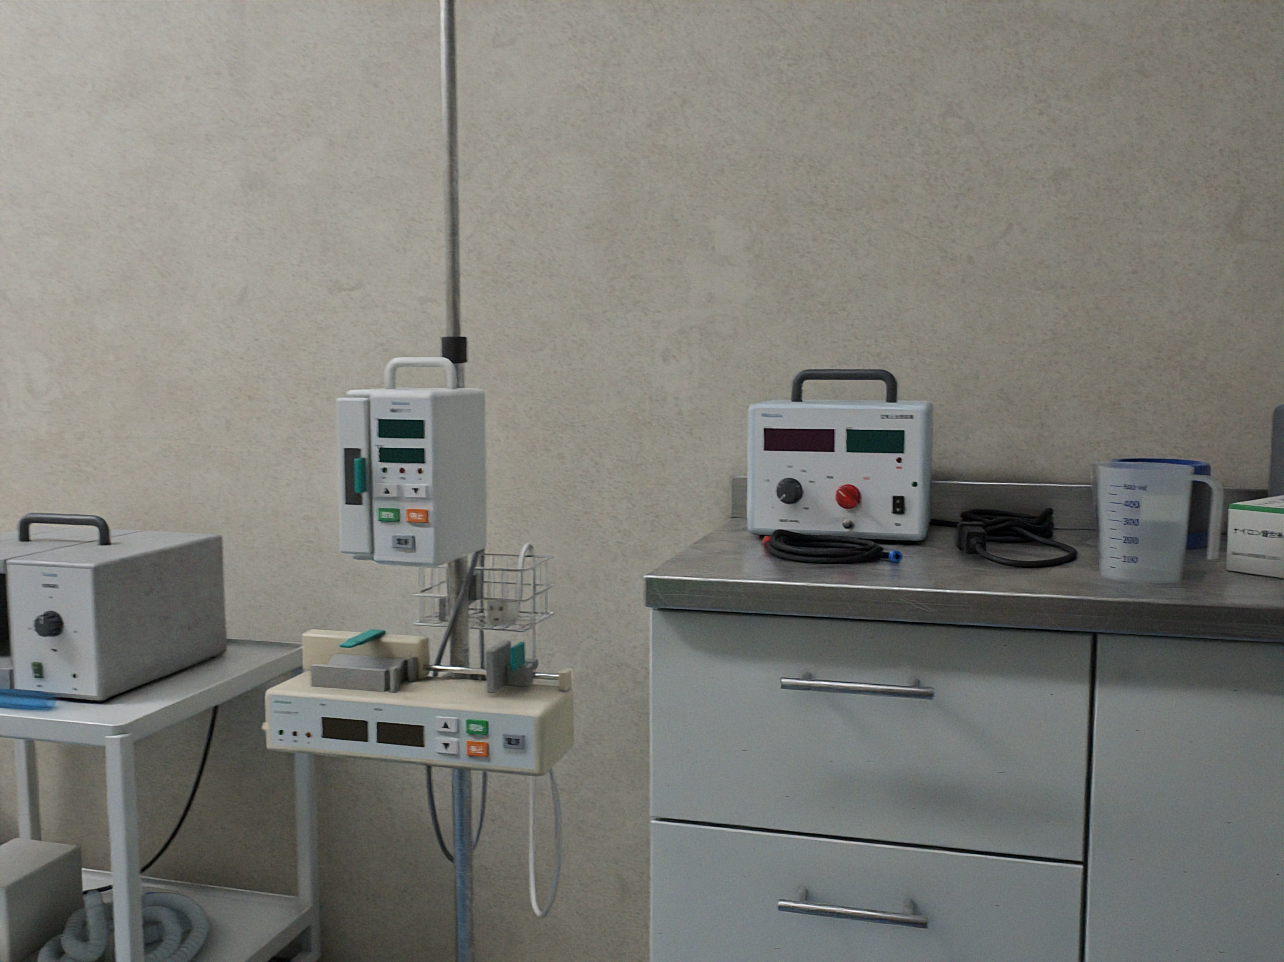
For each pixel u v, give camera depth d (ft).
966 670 3.925
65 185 6.447
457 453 4.573
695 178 5.533
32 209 6.519
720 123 5.476
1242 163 4.923
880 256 5.347
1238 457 5.039
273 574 6.348
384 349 6.042
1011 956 3.981
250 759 6.505
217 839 6.615
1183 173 4.985
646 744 5.882
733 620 4.119
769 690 4.110
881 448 4.731
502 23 5.701
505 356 5.872
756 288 5.509
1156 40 4.961
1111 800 3.844
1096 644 3.830
